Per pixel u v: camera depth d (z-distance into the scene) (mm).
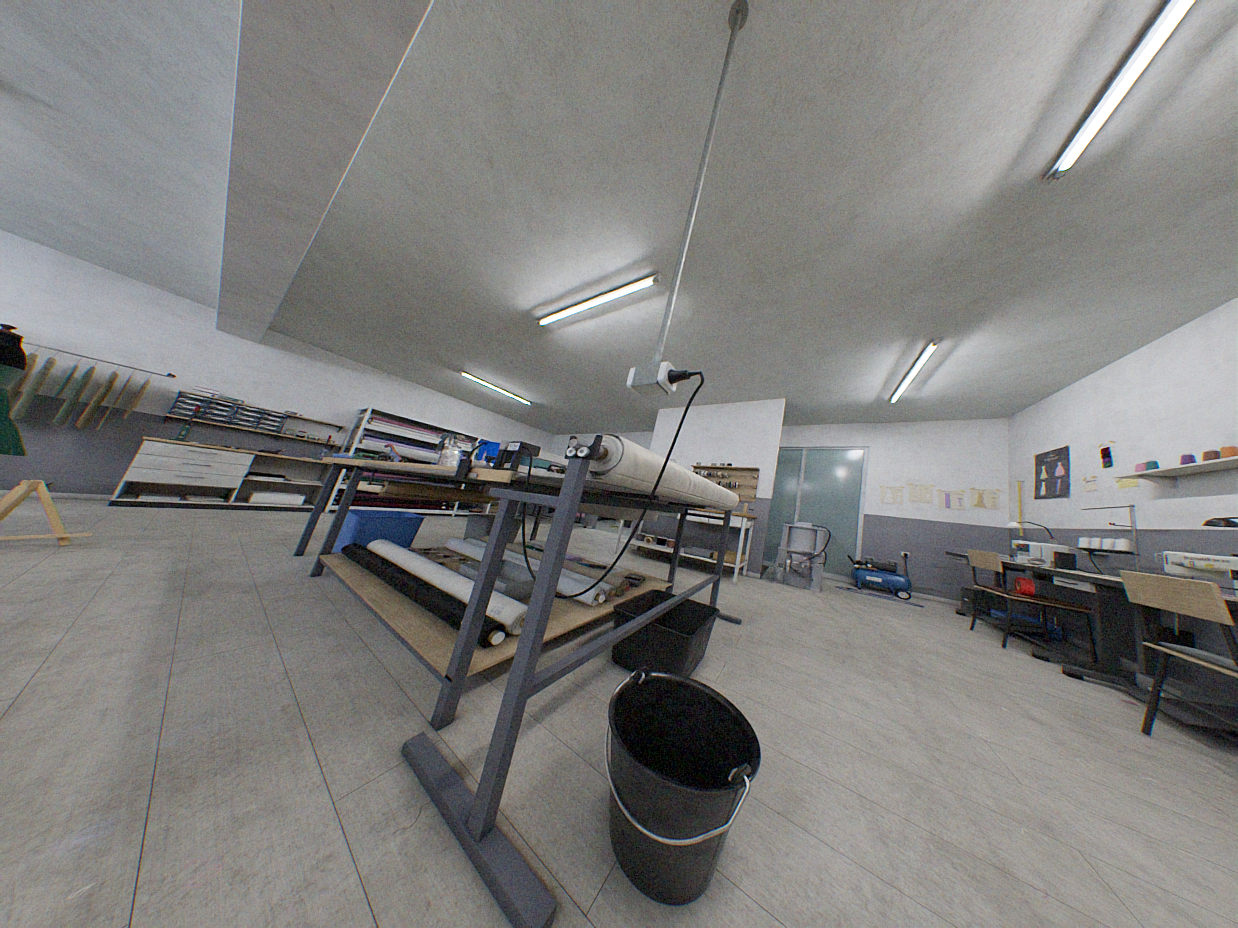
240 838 456
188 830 458
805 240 1499
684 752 655
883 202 1283
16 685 671
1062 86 906
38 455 2436
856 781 711
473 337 2947
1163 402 1764
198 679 758
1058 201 1197
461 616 940
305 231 1614
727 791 437
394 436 4480
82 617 948
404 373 4267
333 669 861
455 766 617
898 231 1396
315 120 1084
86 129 1419
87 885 389
